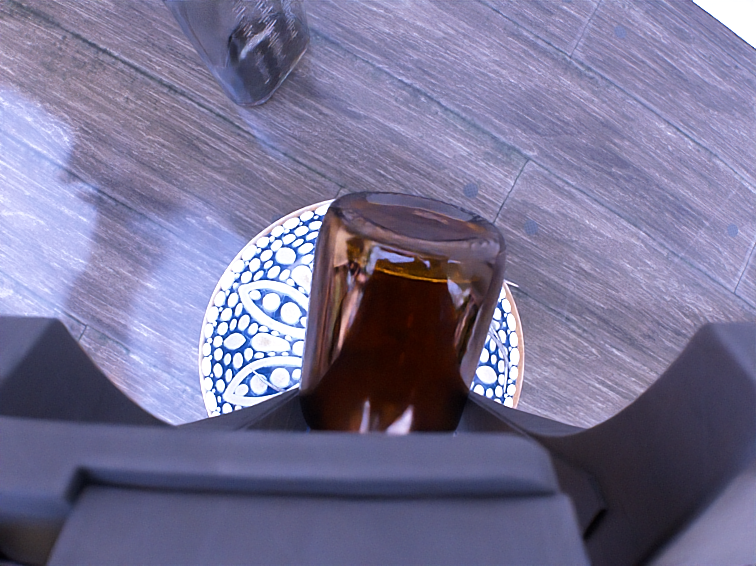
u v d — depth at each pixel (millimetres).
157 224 297
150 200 297
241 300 278
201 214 299
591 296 317
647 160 321
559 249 316
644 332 320
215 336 271
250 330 290
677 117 323
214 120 300
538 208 315
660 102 322
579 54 318
